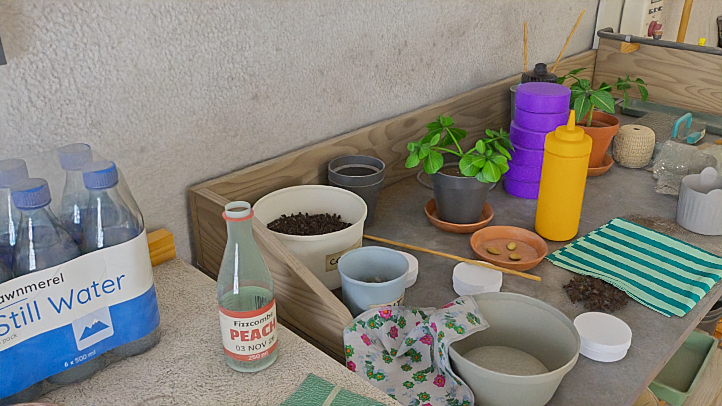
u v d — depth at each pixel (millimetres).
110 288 644
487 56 1370
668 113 1575
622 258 952
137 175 854
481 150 963
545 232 1003
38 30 709
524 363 741
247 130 966
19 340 597
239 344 653
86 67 760
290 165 998
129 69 799
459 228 1020
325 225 955
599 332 758
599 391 705
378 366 731
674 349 790
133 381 661
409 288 888
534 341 749
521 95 1090
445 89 1298
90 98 775
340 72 1068
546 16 1503
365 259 822
